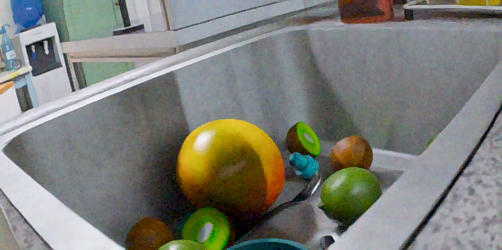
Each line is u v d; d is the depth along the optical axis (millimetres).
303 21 736
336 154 536
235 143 456
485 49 456
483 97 257
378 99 589
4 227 128
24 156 393
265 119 636
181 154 467
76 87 1338
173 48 860
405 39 531
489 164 184
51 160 418
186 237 447
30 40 2788
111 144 468
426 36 509
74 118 435
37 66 2955
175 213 534
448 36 487
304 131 625
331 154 546
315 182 568
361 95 607
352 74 607
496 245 131
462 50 479
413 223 155
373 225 160
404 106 563
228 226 435
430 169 189
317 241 444
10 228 134
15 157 380
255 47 614
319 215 493
